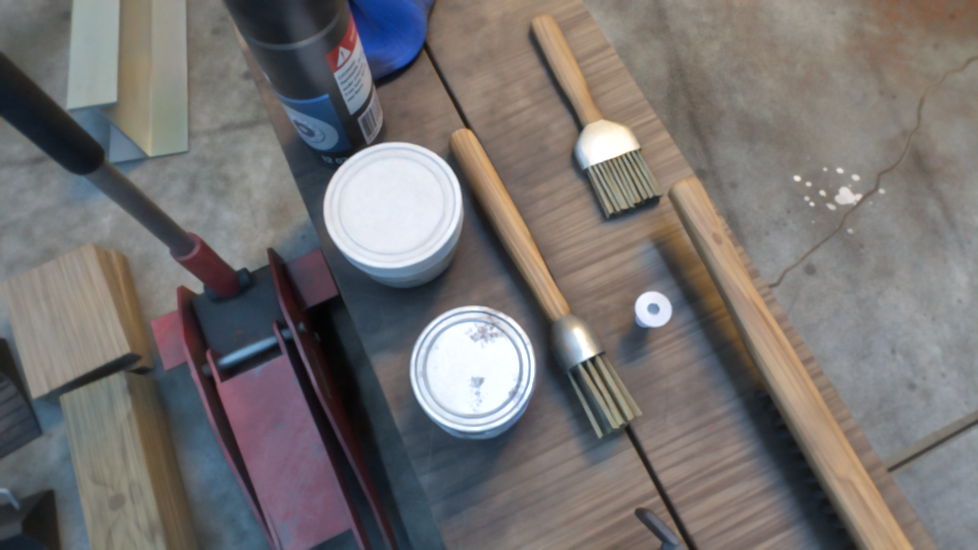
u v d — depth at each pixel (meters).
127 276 0.968
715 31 1.123
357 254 0.390
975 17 1.127
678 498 0.403
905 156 1.037
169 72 1.101
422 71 0.511
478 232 0.465
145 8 1.123
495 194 0.449
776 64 1.099
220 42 1.127
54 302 0.893
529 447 0.415
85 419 0.826
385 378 0.430
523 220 0.468
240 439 0.771
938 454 0.885
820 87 1.083
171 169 1.045
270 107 0.502
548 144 0.488
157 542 0.777
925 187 1.019
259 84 0.509
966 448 0.887
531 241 0.438
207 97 1.090
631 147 0.474
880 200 1.013
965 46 1.107
